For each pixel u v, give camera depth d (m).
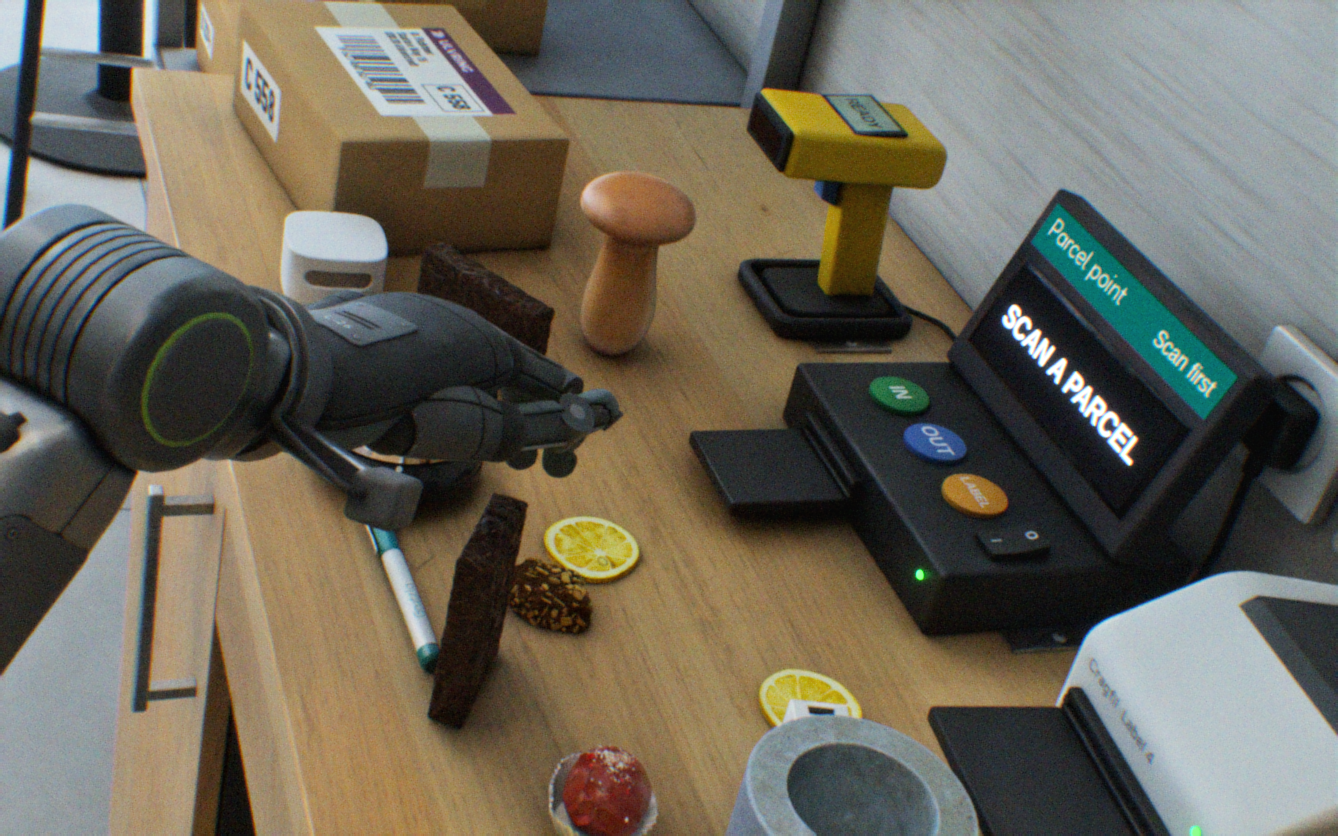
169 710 1.387
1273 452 1.019
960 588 0.994
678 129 1.531
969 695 0.975
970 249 1.368
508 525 0.849
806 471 1.087
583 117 1.509
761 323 1.276
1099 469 1.045
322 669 0.886
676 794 0.865
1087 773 0.857
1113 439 1.042
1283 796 0.786
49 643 2.168
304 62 1.260
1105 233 1.093
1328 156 1.026
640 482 1.077
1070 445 1.069
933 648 1.003
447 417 0.721
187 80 1.402
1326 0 1.028
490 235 1.268
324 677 0.881
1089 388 1.068
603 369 1.177
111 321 0.569
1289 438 1.013
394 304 0.748
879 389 1.133
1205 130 1.120
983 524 1.036
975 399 1.157
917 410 1.122
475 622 0.835
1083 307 1.091
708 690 0.932
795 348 1.256
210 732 1.228
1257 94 1.078
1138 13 1.180
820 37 1.594
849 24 1.544
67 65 3.415
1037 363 1.109
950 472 1.076
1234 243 1.096
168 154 1.296
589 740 0.883
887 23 1.483
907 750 0.790
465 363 0.732
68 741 2.047
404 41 1.331
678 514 1.058
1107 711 0.870
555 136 1.250
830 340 1.270
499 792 0.841
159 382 0.577
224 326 0.592
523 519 0.868
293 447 0.645
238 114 1.363
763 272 1.310
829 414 1.108
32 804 1.964
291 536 0.966
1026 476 1.091
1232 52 1.098
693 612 0.984
